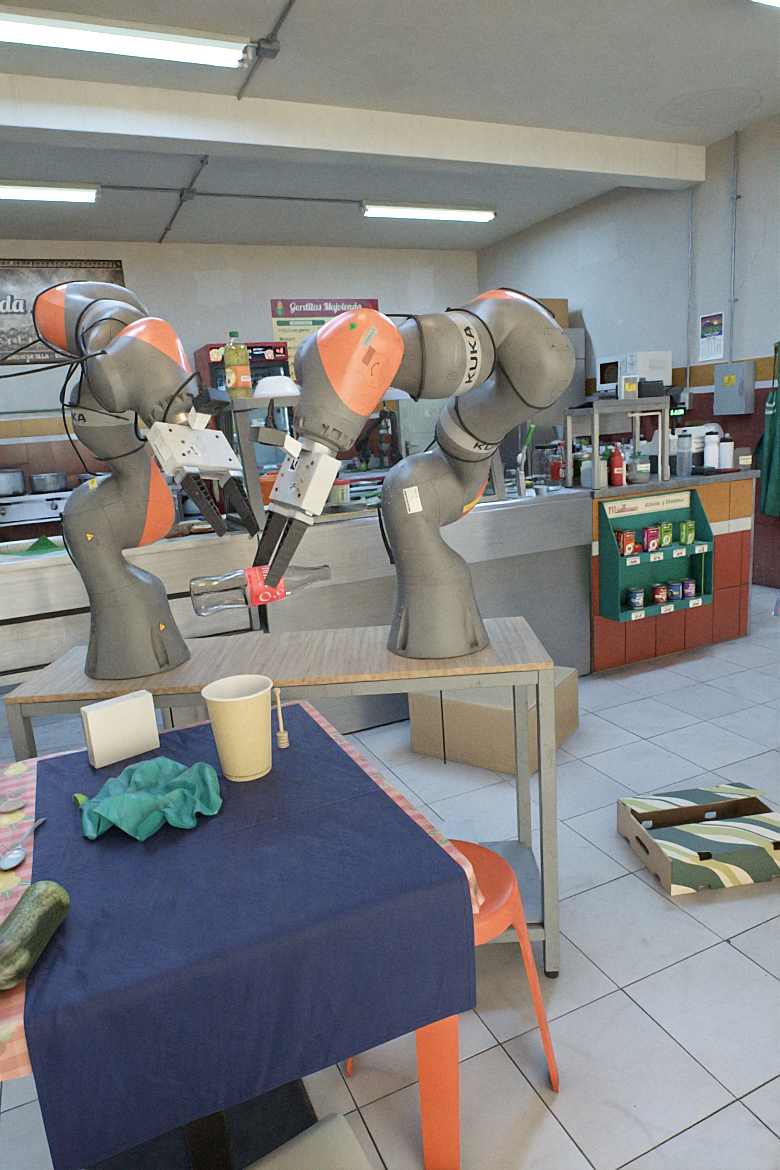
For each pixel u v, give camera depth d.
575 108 4.263
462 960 0.927
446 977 0.925
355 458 7.465
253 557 2.854
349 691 1.581
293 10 3.050
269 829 1.051
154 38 3.104
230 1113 1.440
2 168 4.532
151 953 0.813
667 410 3.586
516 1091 1.452
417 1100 1.449
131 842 1.042
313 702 3.095
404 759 2.925
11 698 1.586
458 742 2.838
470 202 6.013
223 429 3.158
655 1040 1.546
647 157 4.882
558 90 4.005
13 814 1.147
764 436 4.836
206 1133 1.201
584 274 6.362
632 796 2.523
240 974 0.809
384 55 3.486
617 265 5.993
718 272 5.131
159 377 1.188
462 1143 1.355
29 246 6.152
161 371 1.192
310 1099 1.467
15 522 5.926
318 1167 0.873
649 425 5.937
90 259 6.353
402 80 3.758
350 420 1.080
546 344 1.272
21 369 6.285
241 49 3.249
